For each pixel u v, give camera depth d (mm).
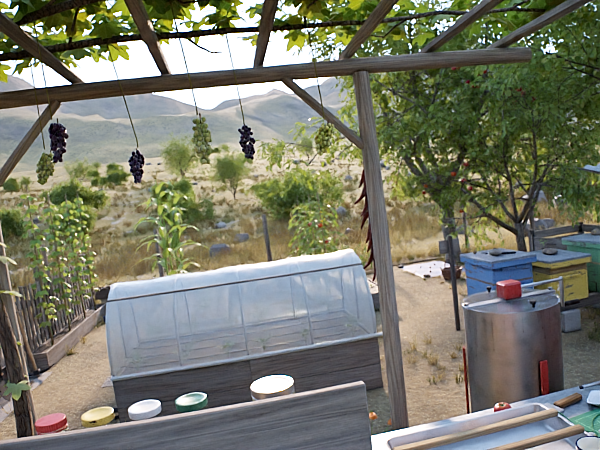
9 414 4001
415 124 7169
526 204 6473
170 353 3993
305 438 867
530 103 6133
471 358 2160
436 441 1301
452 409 3230
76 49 2036
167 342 4380
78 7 1551
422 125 7106
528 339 1962
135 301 8655
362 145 2305
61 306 6130
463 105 7188
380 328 5344
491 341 2031
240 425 846
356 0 1928
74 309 7024
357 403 880
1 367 4557
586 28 4374
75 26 1728
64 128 1591
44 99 2052
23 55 1861
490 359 2045
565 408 1501
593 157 5604
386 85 8170
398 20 2092
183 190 30206
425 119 7410
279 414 857
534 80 5557
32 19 1546
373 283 6781
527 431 1399
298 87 2244
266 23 1721
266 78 2215
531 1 2152
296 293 7542
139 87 2117
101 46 2043
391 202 25141
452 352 4307
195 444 834
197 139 1613
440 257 9414
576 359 3730
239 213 26678
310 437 869
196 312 6799
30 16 1541
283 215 23518
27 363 5532
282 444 861
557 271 4317
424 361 4186
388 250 2335
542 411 1371
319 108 2263
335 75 2286
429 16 2287
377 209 2313
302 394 869
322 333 4086
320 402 868
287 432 861
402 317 5666
